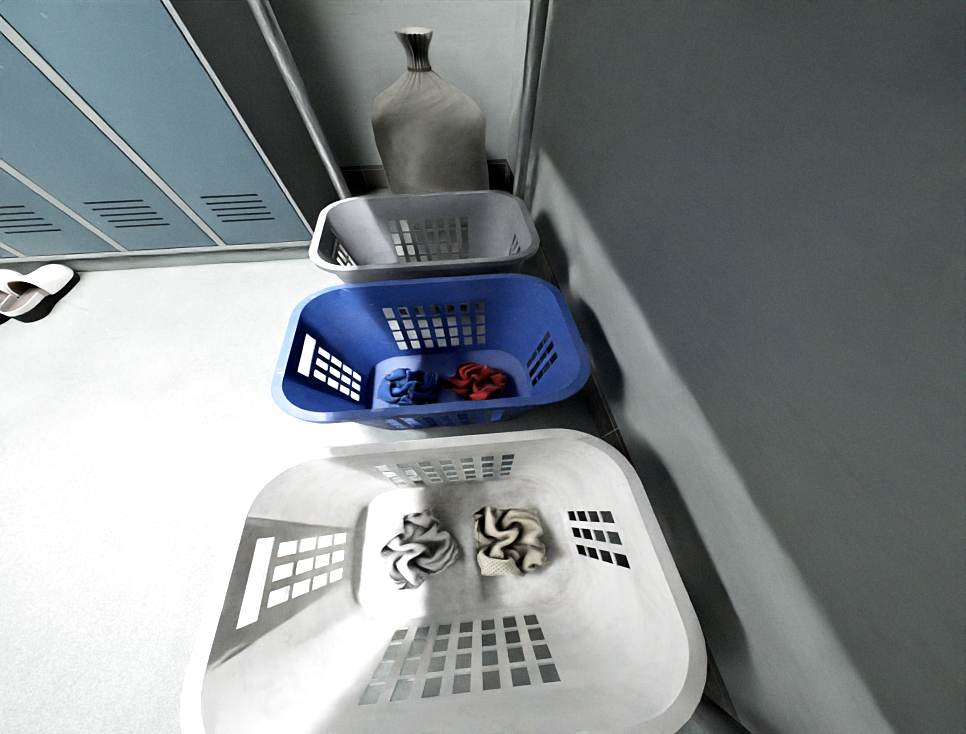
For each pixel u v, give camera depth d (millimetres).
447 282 688
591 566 551
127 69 654
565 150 749
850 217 238
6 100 682
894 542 238
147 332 980
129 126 745
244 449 762
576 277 785
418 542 633
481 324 822
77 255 1063
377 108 971
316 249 755
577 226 738
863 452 249
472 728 321
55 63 637
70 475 729
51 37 604
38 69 644
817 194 257
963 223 186
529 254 743
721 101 331
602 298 660
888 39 207
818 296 266
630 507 436
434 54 1066
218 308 1038
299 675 408
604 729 307
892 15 203
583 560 580
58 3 567
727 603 418
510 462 739
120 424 802
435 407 510
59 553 639
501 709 342
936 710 227
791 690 341
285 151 939
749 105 302
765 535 347
